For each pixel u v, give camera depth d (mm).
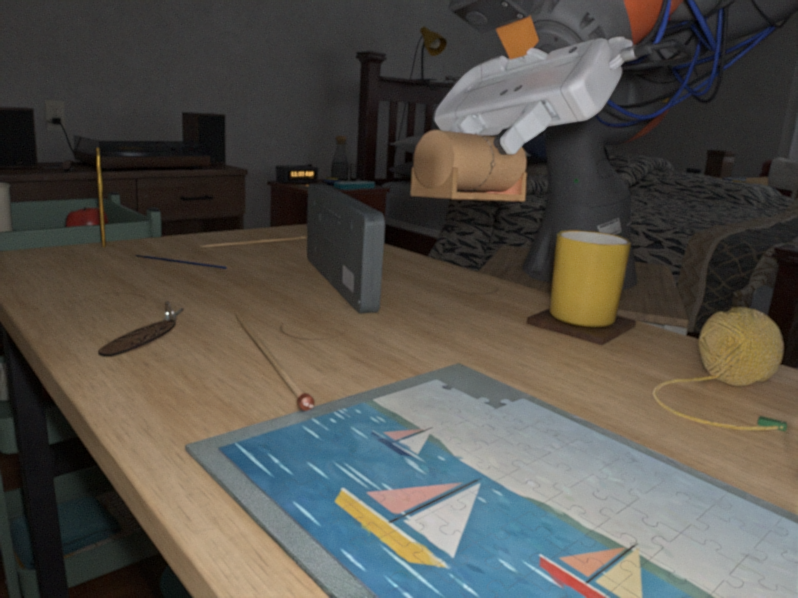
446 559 329
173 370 552
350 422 467
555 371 603
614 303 707
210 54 2777
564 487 400
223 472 397
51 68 2383
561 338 695
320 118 3233
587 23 584
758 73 4200
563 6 584
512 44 592
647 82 1103
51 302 706
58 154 2479
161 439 439
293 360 590
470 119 625
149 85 2641
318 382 547
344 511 363
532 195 2829
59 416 1074
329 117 3266
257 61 2930
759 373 559
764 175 4038
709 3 733
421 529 351
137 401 491
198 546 336
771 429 507
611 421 508
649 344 693
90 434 456
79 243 1026
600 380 588
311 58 3110
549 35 598
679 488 405
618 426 501
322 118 3240
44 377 558
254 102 2973
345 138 3193
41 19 2318
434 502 377
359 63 3301
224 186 2553
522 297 844
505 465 422
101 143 2575
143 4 2540
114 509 1384
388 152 3376
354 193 2945
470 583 312
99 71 2499
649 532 359
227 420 472
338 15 3146
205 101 2817
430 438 451
